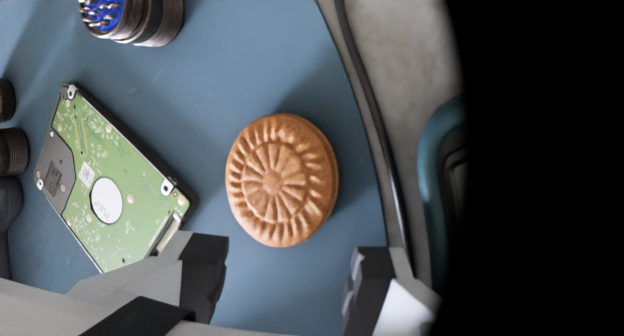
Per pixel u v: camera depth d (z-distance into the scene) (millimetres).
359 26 91
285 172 110
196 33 152
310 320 110
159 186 171
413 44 73
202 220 158
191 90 158
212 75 148
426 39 68
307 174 104
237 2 132
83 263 234
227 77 142
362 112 94
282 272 123
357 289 59
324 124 107
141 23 149
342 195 101
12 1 276
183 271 85
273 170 115
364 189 94
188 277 85
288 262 121
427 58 69
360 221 95
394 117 83
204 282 82
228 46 139
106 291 77
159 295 84
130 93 190
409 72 76
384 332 51
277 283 125
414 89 75
